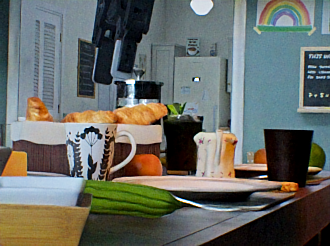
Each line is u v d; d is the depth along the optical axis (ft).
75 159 3.976
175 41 37.497
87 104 29.419
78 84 28.509
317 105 18.278
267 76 18.717
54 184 2.186
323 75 18.241
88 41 29.237
